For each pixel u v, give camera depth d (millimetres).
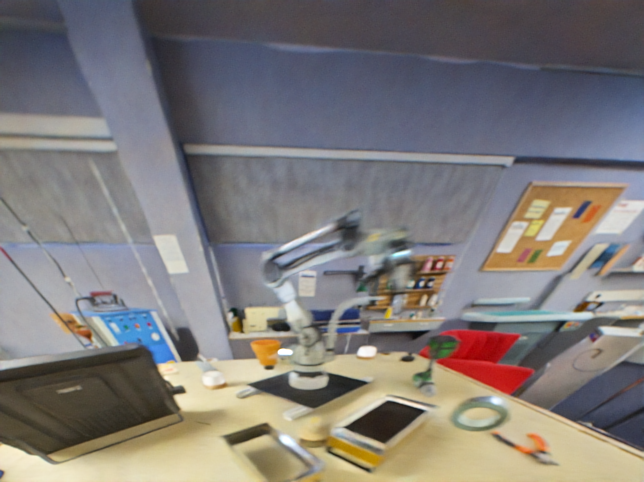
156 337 1817
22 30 971
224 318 1945
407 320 2133
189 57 1062
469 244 1865
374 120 1269
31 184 1325
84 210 1431
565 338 2575
